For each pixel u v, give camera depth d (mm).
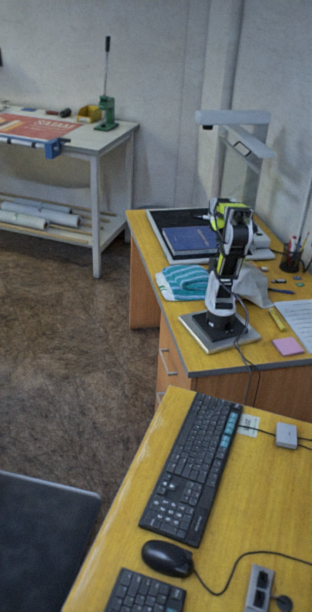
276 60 2213
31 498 1443
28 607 1201
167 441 1288
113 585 984
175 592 956
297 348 1617
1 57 3431
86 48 3211
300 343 1656
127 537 1067
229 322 1633
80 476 2056
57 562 1291
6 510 1406
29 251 3619
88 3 3066
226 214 1412
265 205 2444
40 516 1400
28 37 3299
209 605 961
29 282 3272
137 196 3642
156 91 3205
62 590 1244
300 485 1196
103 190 3710
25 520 1387
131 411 2368
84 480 2041
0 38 3366
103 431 2259
